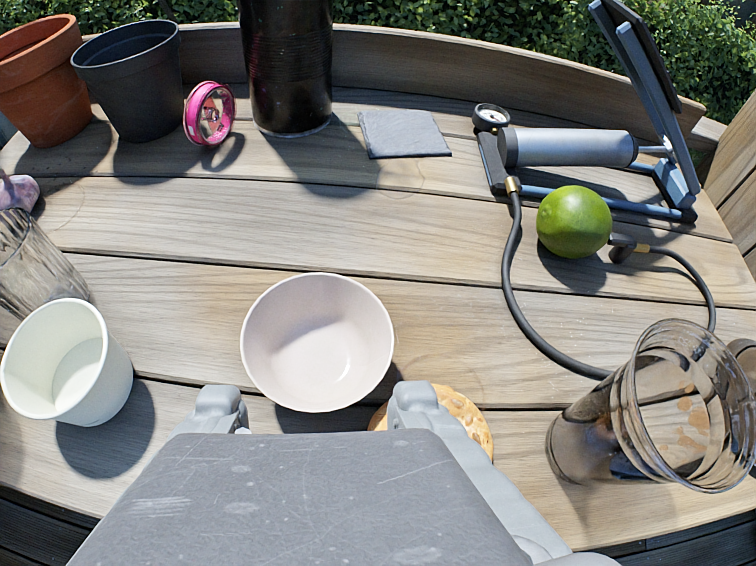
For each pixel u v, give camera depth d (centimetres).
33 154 38.8
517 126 48.5
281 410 25.6
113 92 33.1
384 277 33.1
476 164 42.5
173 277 30.7
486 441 23.2
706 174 53.8
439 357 28.9
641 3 200.8
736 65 205.0
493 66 45.5
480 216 37.8
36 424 22.1
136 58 31.0
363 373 26.0
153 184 36.7
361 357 27.1
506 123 43.5
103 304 28.5
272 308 25.9
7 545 70.6
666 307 33.6
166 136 41.5
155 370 26.0
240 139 41.7
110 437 22.8
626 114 48.8
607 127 51.3
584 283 34.3
